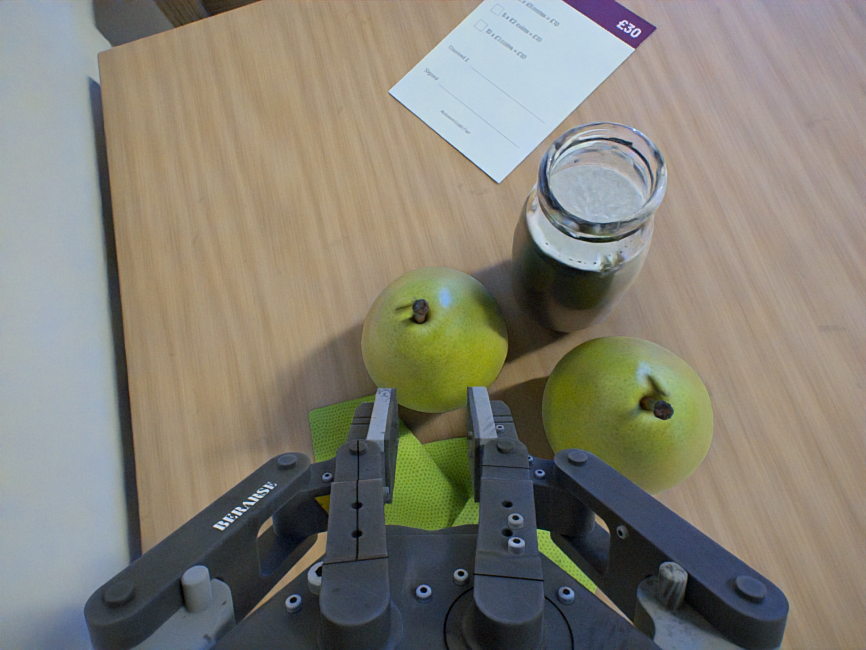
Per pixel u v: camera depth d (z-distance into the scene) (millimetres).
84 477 321
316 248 354
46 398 309
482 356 252
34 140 358
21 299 311
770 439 289
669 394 213
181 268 364
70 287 352
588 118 350
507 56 370
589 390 228
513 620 88
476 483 162
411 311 238
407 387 254
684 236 322
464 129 360
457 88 369
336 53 391
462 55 375
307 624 99
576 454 144
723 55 348
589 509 142
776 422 290
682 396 215
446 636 96
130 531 346
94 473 329
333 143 372
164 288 362
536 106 357
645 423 211
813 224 314
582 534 144
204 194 376
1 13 363
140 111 402
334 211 359
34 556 276
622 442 216
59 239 355
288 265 354
